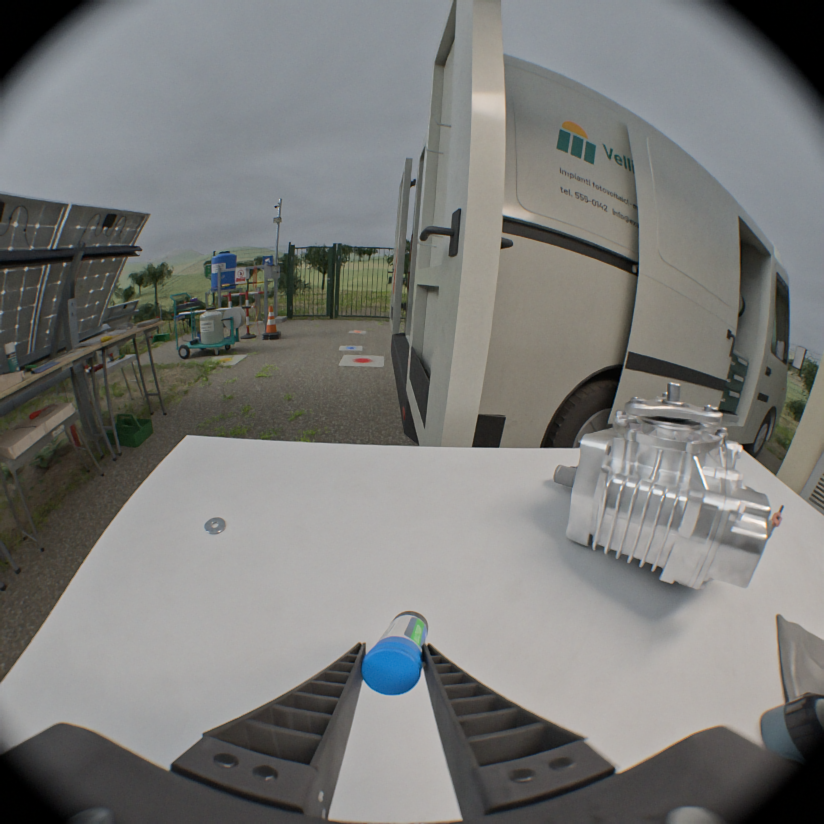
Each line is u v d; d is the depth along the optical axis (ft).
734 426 5.206
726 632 0.487
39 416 2.471
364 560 1.040
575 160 2.774
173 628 0.606
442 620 0.828
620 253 3.358
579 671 0.598
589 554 1.064
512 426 4.431
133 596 0.639
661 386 3.977
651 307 3.383
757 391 4.807
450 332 1.993
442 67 2.225
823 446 2.689
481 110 1.186
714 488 0.597
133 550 0.817
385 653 0.335
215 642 0.623
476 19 0.713
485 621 0.821
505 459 1.751
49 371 2.366
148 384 9.010
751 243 3.654
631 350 3.668
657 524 0.694
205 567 0.874
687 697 0.350
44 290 2.888
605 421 4.725
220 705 0.437
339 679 0.267
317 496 1.341
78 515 2.997
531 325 3.794
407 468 1.609
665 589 0.808
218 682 0.503
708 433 0.752
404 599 0.898
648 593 0.816
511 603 0.882
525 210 3.130
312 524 1.178
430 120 2.754
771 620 0.404
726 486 0.573
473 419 2.115
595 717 0.429
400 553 1.085
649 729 0.318
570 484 1.378
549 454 1.832
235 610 0.752
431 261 3.616
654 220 2.817
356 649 0.385
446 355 2.103
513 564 1.045
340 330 19.481
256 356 12.696
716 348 3.730
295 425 7.037
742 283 4.600
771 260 3.134
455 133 1.615
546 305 3.683
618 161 2.703
